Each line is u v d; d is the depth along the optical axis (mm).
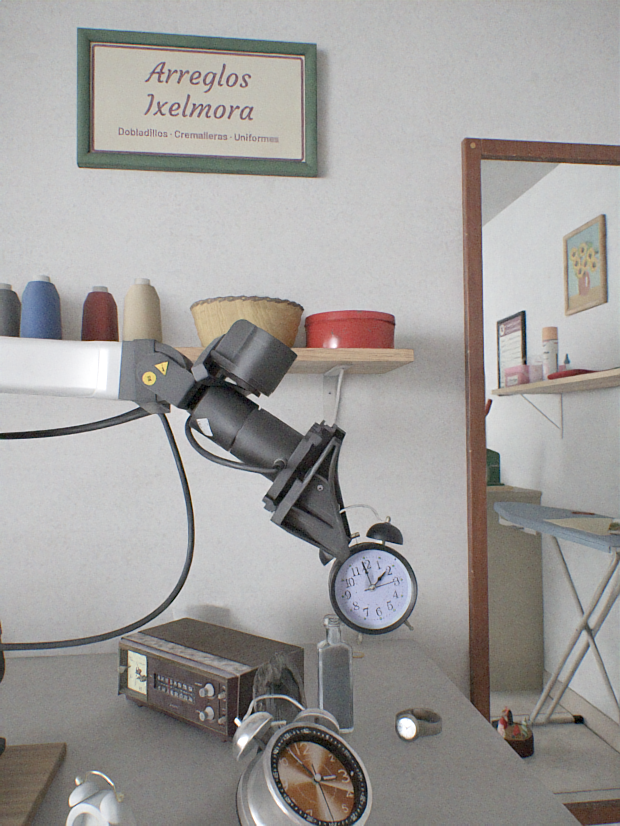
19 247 1115
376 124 1202
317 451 639
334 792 563
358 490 1174
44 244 1121
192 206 1155
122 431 1126
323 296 1179
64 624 1103
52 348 635
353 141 1196
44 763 704
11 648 615
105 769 720
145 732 808
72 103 1135
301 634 1152
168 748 767
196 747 769
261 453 629
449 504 1194
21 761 709
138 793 671
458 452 1200
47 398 1112
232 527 1144
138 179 1145
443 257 1210
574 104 1253
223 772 711
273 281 1168
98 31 1123
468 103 1226
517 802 649
